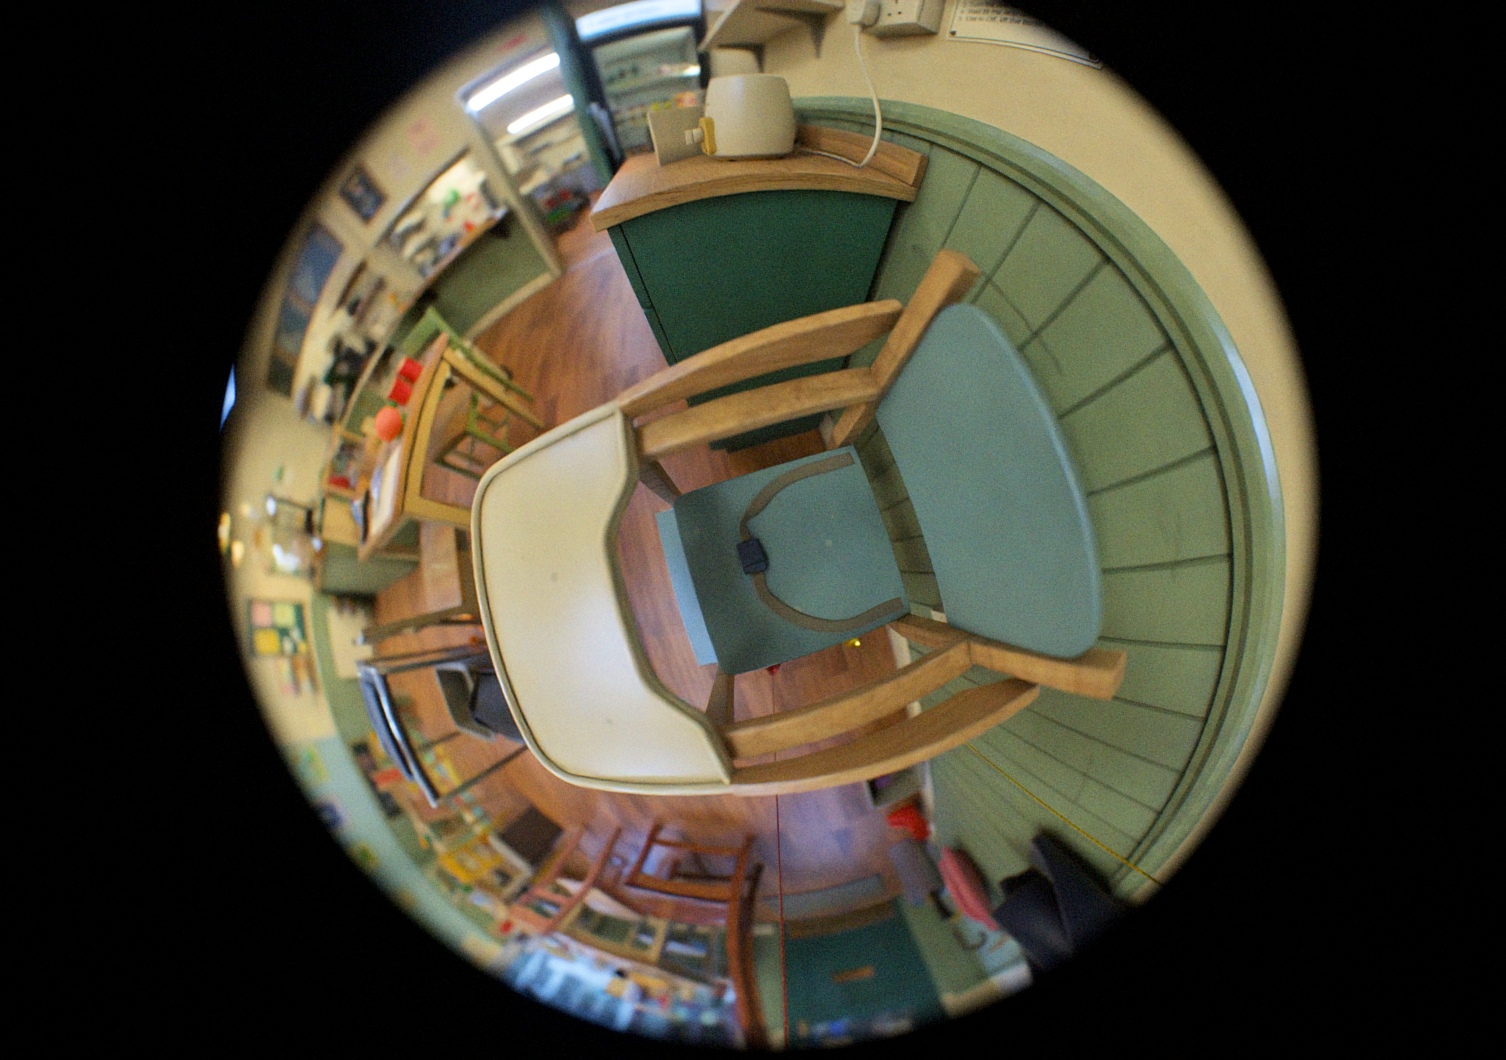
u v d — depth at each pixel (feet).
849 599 1.263
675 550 2.029
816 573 1.292
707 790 0.531
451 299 2.727
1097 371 0.376
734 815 2.256
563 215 4.895
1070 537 0.345
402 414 0.915
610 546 0.738
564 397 3.660
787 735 0.655
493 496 0.769
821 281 1.239
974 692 0.578
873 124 0.398
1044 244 0.309
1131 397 0.277
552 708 0.601
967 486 0.677
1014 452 0.472
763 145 0.519
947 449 0.723
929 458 0.828
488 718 1.031
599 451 0.802
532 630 0.666
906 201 0.680
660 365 3.733
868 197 0.697
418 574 2.856
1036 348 0.591
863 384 0.906
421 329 1.098
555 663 0.645
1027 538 0.479
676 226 0.724
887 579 1.282
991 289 0.648
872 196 0.689
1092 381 0.411
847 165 0.630
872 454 2.354
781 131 0.450
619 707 0.624
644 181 0.577
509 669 0.620
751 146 0.520
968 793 1.184
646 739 0.601
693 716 0.625
